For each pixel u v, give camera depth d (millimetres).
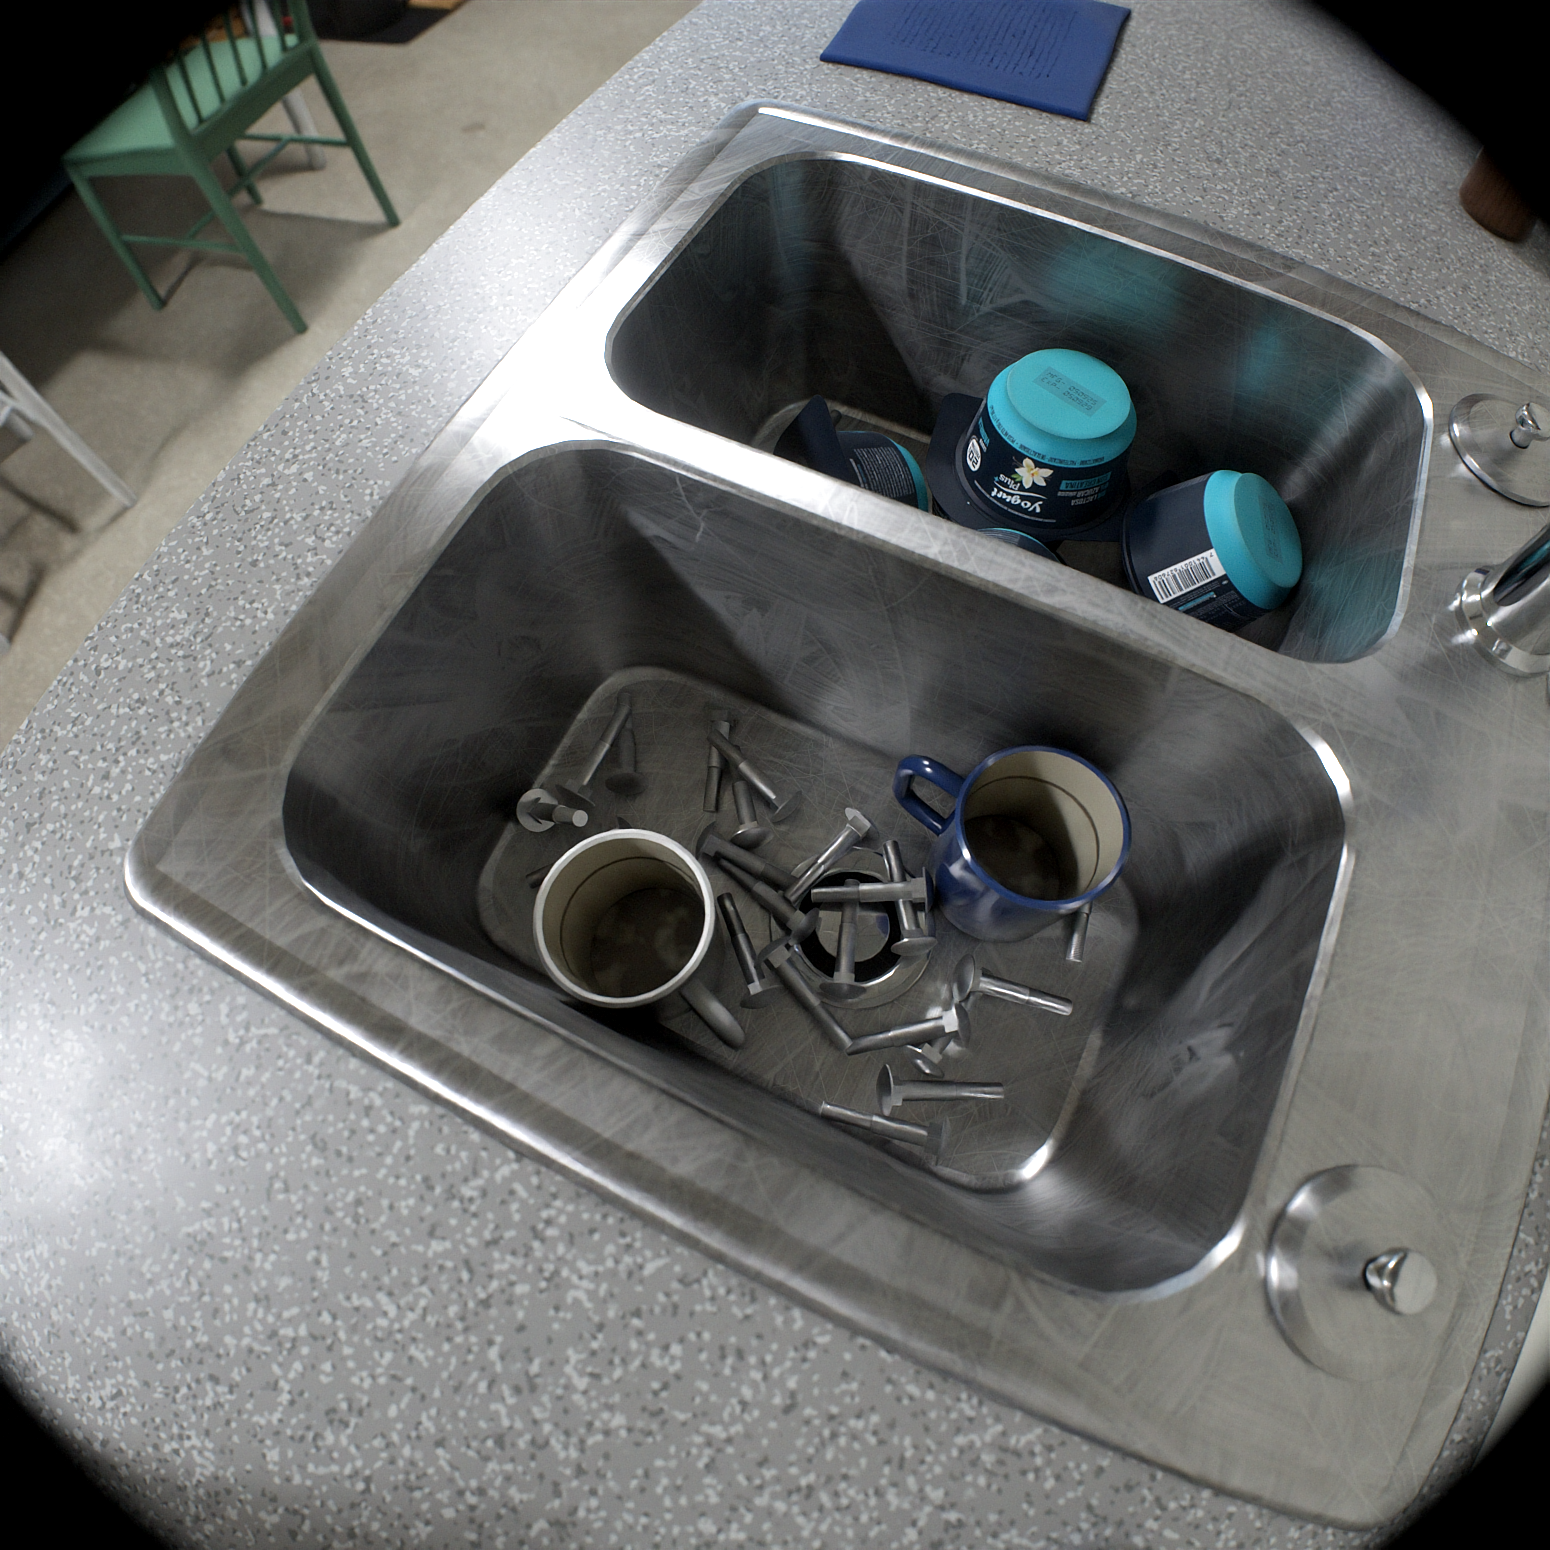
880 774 487
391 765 367
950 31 480
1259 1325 236
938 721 428
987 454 454
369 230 1770
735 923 447
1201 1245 255
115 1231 252
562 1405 236
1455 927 278
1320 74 482
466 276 402
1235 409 452
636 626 476
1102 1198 336
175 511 1495
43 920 289
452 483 351
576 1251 251
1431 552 333
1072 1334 238
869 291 496
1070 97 450
